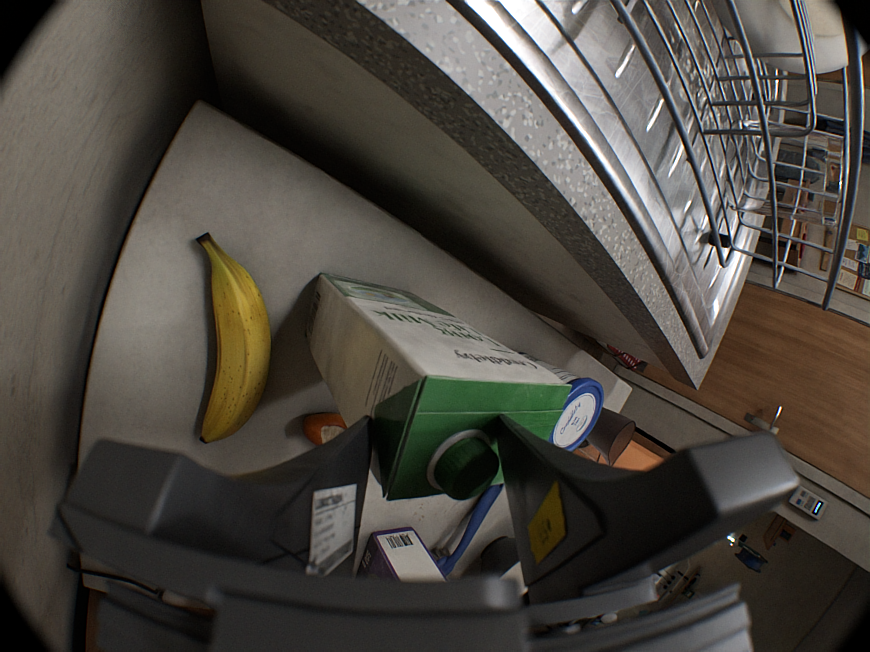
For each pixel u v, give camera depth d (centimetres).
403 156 21.0
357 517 11.5
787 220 127.3
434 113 13.7
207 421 23.5
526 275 36.6
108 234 18.7
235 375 22.9
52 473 16.9
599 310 32.6
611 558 5.2
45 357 13.5
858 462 85.2
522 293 49.7
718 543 222.2
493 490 48.6
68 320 16.2
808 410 115.3
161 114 17.3
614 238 18.3
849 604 90.0
